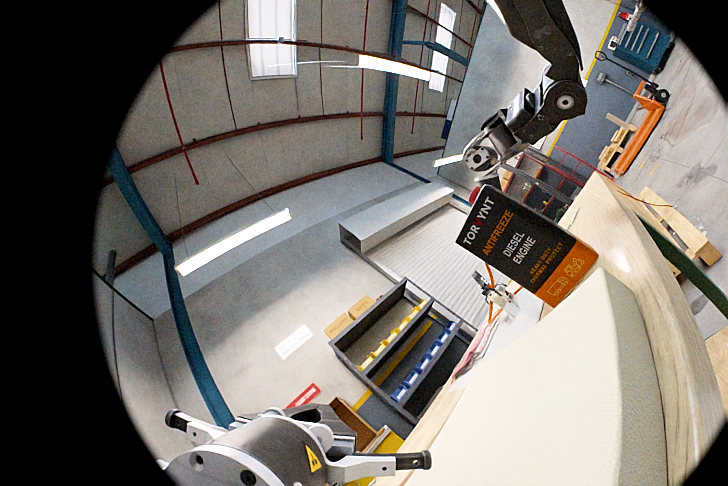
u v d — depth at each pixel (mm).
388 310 2612
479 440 130
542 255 262
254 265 2528
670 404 52
